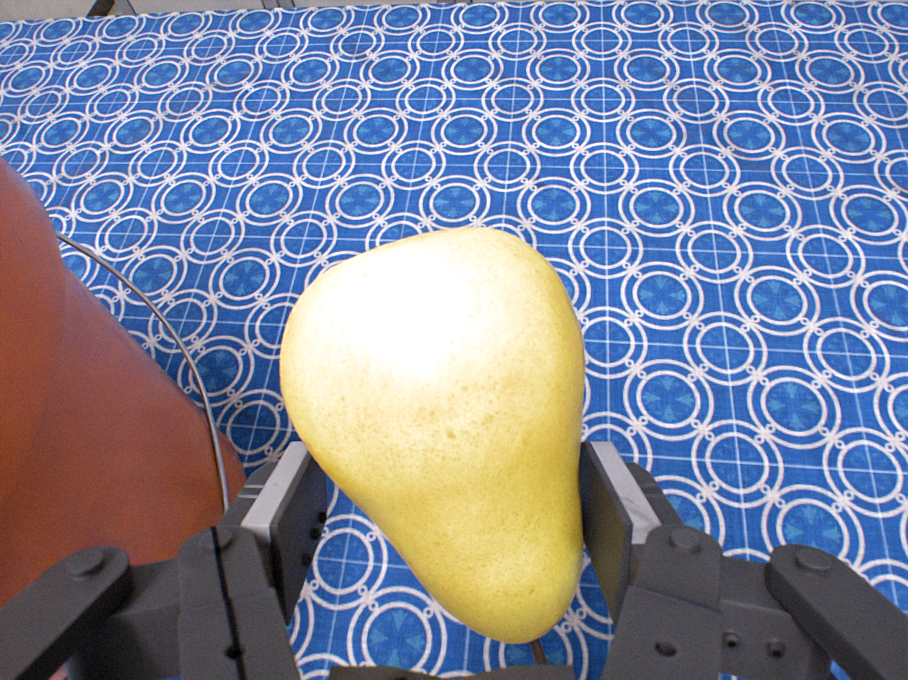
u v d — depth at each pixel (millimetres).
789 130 507
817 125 507
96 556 88
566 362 110
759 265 449
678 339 427
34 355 169
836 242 452
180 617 71
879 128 500
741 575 94
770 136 506
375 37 614
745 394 404
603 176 502
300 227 506
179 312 477
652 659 65
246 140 561
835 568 88
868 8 571
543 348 105
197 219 521
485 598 116
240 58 619
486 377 98
